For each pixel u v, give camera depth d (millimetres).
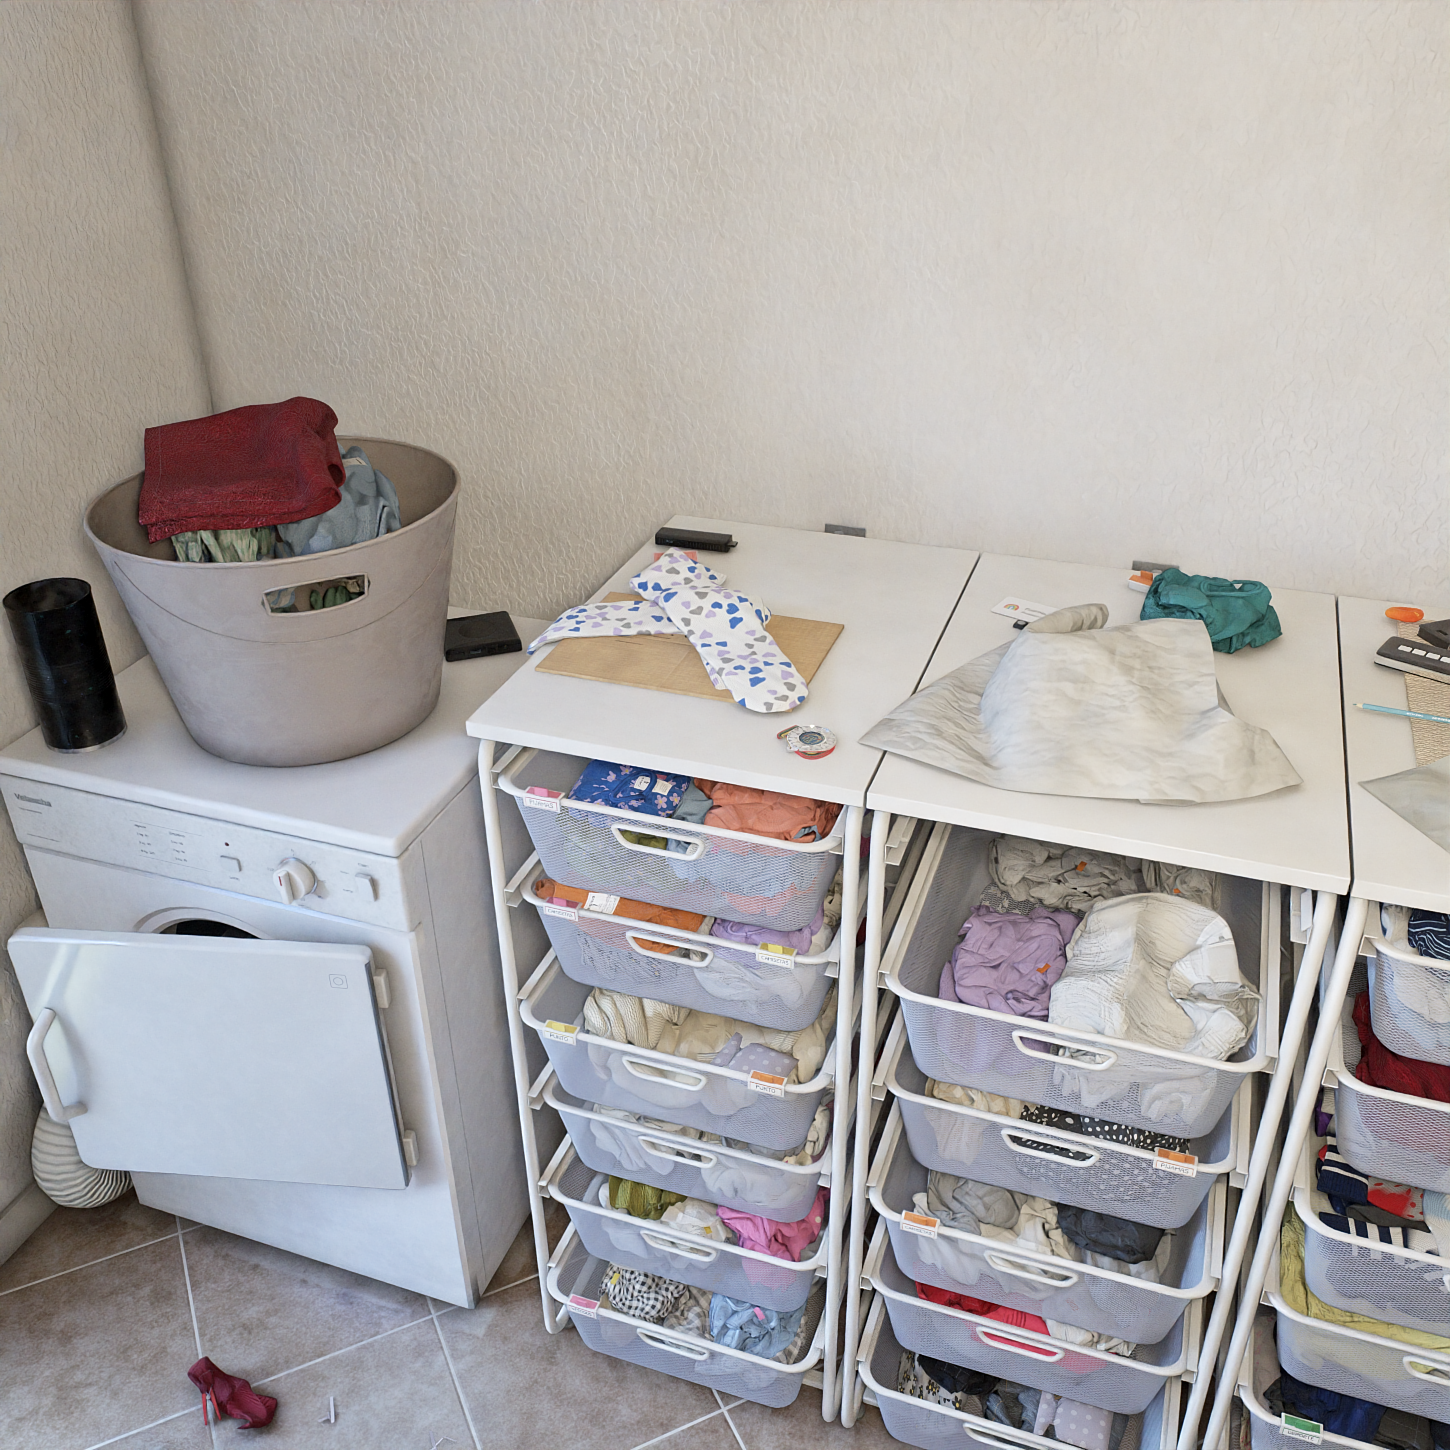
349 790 1683
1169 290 1690
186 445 1705
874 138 1721
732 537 1860
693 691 1485
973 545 1937
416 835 1631
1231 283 1663
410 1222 1955
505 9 1798
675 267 1888
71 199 1928
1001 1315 1706
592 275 1935
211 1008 1726
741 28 1711
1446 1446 1550
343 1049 1740
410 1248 1987
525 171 1895
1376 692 1471
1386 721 1418
